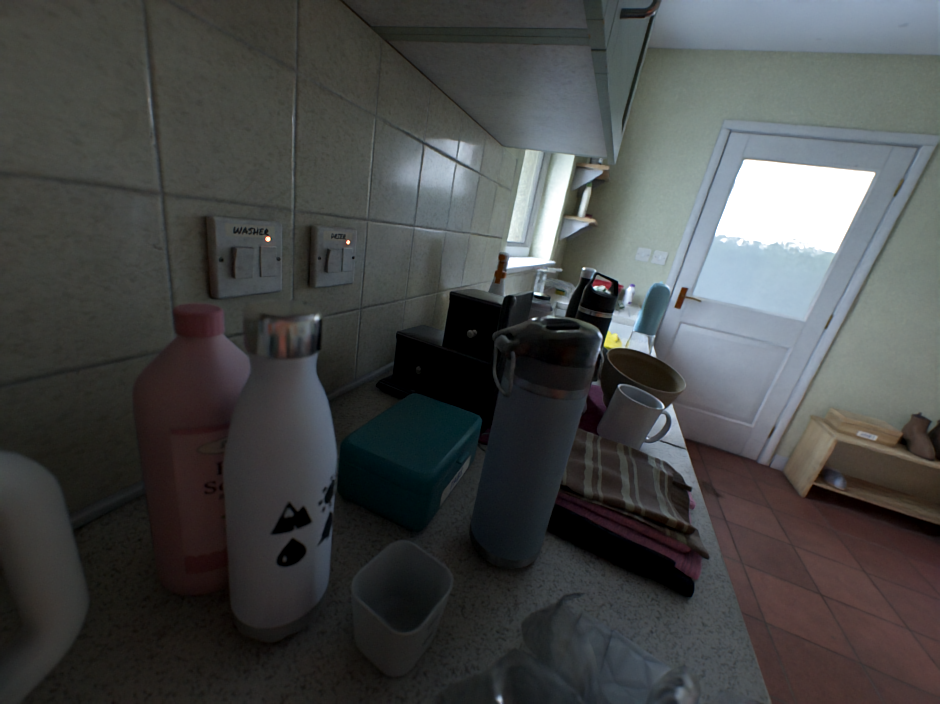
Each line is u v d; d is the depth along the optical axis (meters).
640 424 0.615
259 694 0.251
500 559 0.366
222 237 0.381
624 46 0.590
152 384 0.243
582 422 0.713
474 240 1.049
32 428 0.296
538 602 0.350
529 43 0.460
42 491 0.175
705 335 2.560
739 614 0.376
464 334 0.609
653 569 0.394
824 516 2.144
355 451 0.400
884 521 2.206
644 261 2.582
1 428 0.280
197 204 0.361
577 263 2.749
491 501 0.357
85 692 0.236
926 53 1.870
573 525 0.428
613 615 0.351
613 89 0.558
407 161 0.655
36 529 0.177
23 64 0.242
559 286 1.723
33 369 0.287
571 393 0.308
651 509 0.449
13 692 0.186
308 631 0.292
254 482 0.223
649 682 0.297
